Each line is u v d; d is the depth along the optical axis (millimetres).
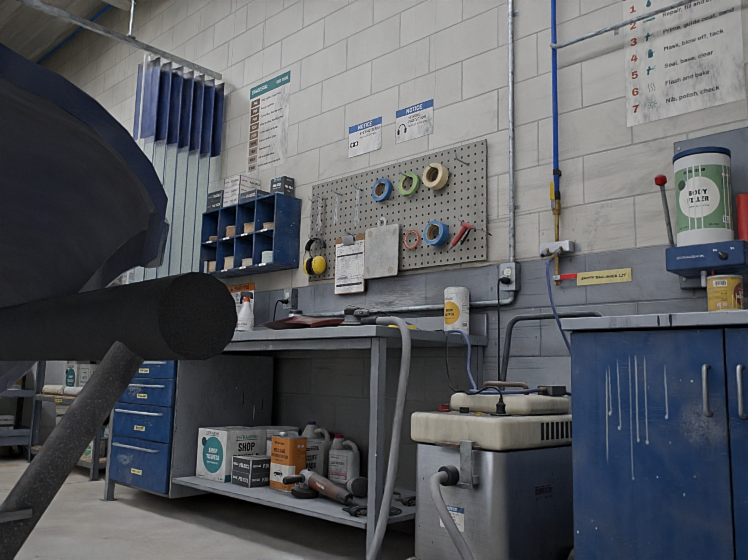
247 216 4093
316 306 3720
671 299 2396
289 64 4176
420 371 3152
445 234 3066
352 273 3508
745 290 2234
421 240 3218
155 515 3339
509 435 2032
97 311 494
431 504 2167
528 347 2771
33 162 580
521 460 2072
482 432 2048
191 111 4352
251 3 4566
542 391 2270
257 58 4433
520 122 2935
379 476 2360
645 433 1797
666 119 2489
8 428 5285
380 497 2355
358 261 3488
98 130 342
